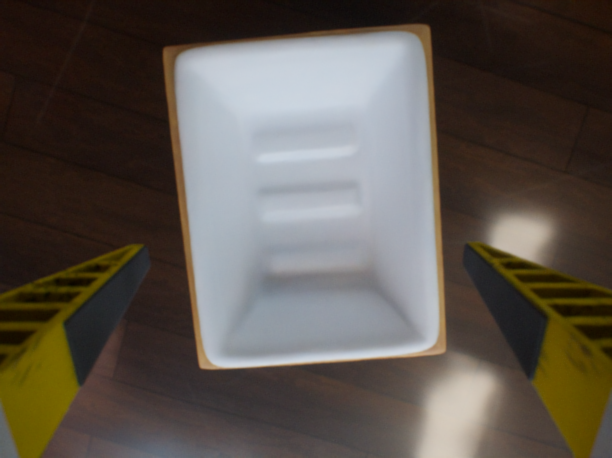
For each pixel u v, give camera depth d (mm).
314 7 194
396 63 154
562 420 86
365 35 148
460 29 194
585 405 79
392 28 159
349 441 215
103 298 106
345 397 213
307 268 180
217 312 159
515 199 202
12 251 206
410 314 164
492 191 202
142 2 194
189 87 151
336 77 161
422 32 159
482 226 203
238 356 159
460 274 206
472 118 198
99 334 104
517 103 197
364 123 176
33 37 196
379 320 168
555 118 198
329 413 214
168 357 211
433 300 156
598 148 199
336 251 179
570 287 104
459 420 214
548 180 201
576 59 195
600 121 198
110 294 110
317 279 183
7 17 195
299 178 179
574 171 201
